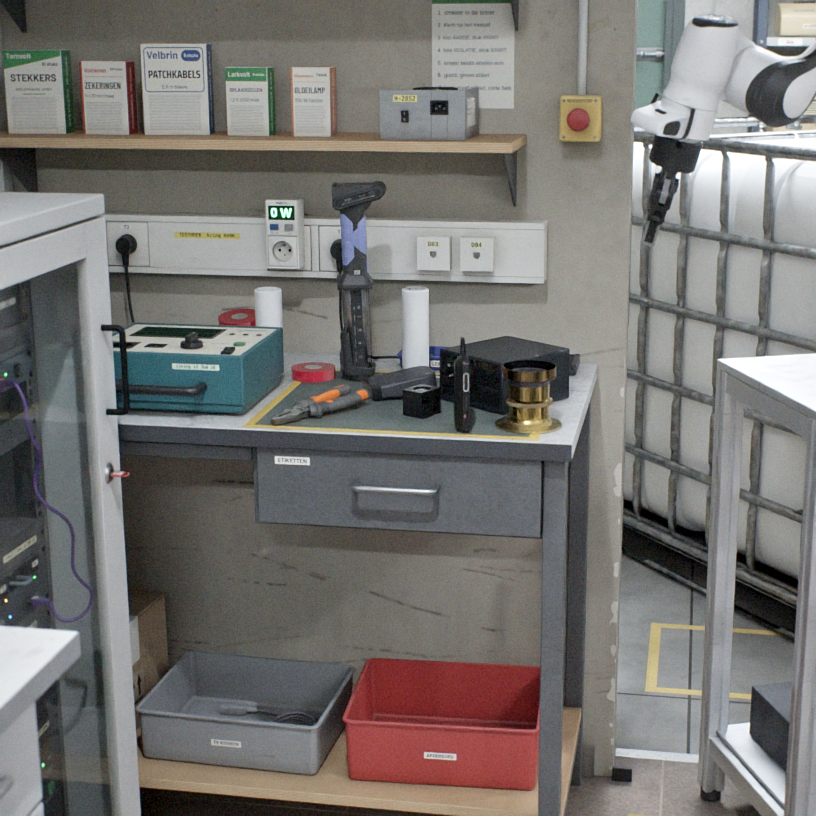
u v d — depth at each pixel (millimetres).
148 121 2657
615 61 2604
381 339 2810
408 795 2546
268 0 2687
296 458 2305
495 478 2255
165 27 2734
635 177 3967
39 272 1980
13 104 2695
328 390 2431
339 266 2712
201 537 2982
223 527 2968
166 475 2961
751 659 3493
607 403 2762
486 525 2277
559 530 2271
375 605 2950
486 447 2236
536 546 2858
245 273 2768
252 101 2613
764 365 2614
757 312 3591
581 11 2569
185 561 3002
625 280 2698
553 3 2599
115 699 2311
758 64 2192
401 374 2508
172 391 2326
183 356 2355
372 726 2558
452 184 2711
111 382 2242
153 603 2826
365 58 2682
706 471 3851
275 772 2626
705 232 3674
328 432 2280
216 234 2758
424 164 2711
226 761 2639
